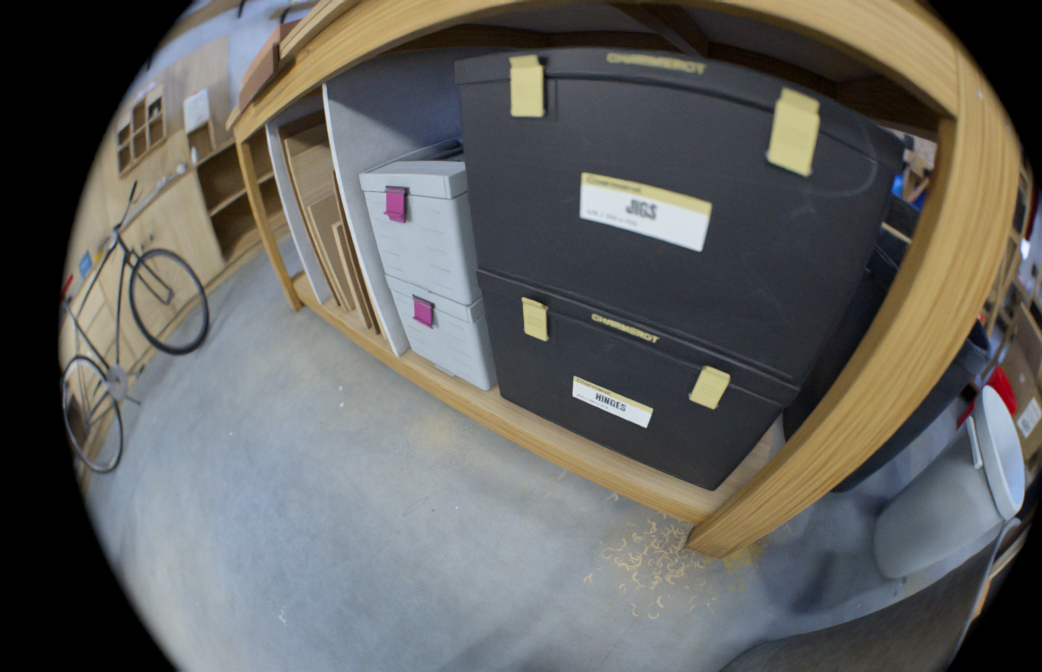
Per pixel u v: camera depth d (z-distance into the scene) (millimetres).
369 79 401
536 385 603
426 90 525
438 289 567
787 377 331
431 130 597
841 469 268
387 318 713
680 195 282
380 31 206
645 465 601
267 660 242
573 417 608
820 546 520
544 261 419
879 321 192
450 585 521
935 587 86
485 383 694
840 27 68
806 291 266
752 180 236
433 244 498
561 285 430
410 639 419
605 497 673
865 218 189
